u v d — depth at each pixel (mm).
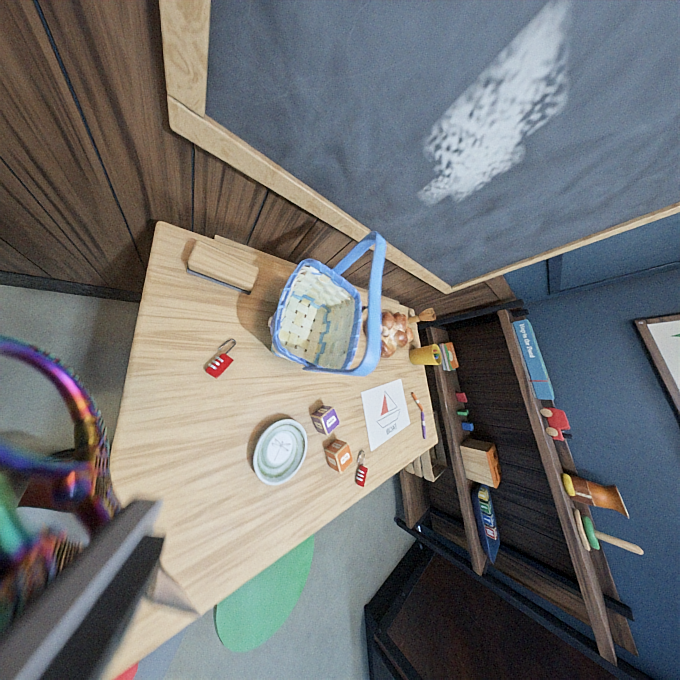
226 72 163
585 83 184
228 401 285
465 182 276
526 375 731
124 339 576
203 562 229
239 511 263
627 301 719
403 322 561
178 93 167
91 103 181
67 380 52
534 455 871
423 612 827
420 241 399
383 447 481
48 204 275
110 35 147
